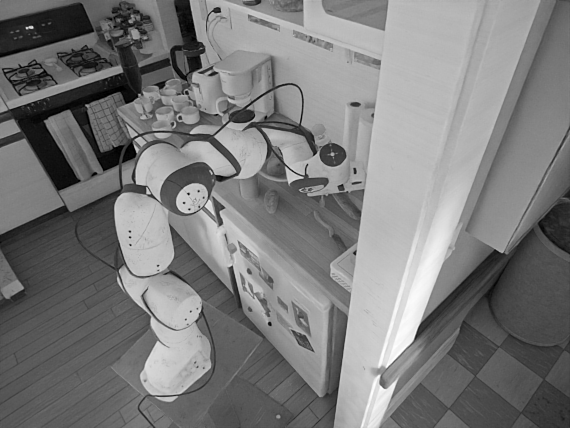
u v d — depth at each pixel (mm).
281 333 1690
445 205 665
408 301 841
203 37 2192
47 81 2410
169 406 1083
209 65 1965
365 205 760
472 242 1067
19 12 2515
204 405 1081
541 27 597
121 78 2522
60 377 1930
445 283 1111
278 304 1529
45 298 2289
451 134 552
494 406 1745
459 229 877
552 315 1774
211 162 806
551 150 693
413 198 649
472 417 1716
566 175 889
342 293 1150
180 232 2418
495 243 886
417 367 1626
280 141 1026
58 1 2624
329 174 1018
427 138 567
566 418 1693
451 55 478
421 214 655
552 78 636
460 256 1057
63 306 2243
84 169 2579
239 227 1459
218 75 1870
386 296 859
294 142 1049
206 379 1136
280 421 1728
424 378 1853
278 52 1735
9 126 2259
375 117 627
